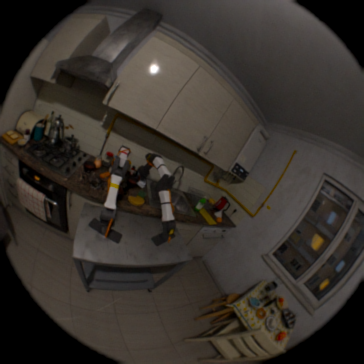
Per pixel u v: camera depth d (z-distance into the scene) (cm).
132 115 77.6
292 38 20.8
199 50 86.8
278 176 134.7
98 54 44.1
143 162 129.6
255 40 44.1
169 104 84.4
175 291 100.7
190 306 85.6
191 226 121.9
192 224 120.9
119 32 38.7
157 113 84.4
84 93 69.3
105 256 38.1
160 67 66.9
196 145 110.0
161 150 131.8
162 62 65.1
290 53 34.9
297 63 38.5
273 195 132.4
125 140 111.1
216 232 142.7
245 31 39.6
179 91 82.0
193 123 99.2
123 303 56.7
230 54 76.4
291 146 128.2
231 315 80.1
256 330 18.5
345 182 54.1
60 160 59.0
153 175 141.5
